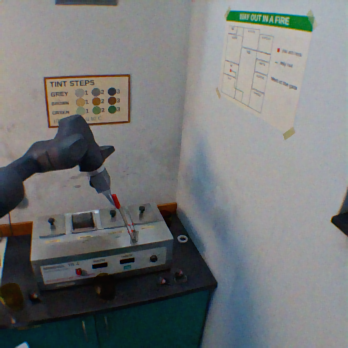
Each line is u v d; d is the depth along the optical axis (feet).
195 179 4.528
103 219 4.186
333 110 1.982
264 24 2.559
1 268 3.965
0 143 3.949
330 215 2.108
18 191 2.189
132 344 4.281
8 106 3.768
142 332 4.203
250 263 3.259
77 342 3.852
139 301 3.730
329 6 1.845
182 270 4.273
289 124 2.447
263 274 3.027
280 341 2.783
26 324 3.288
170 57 4.218
